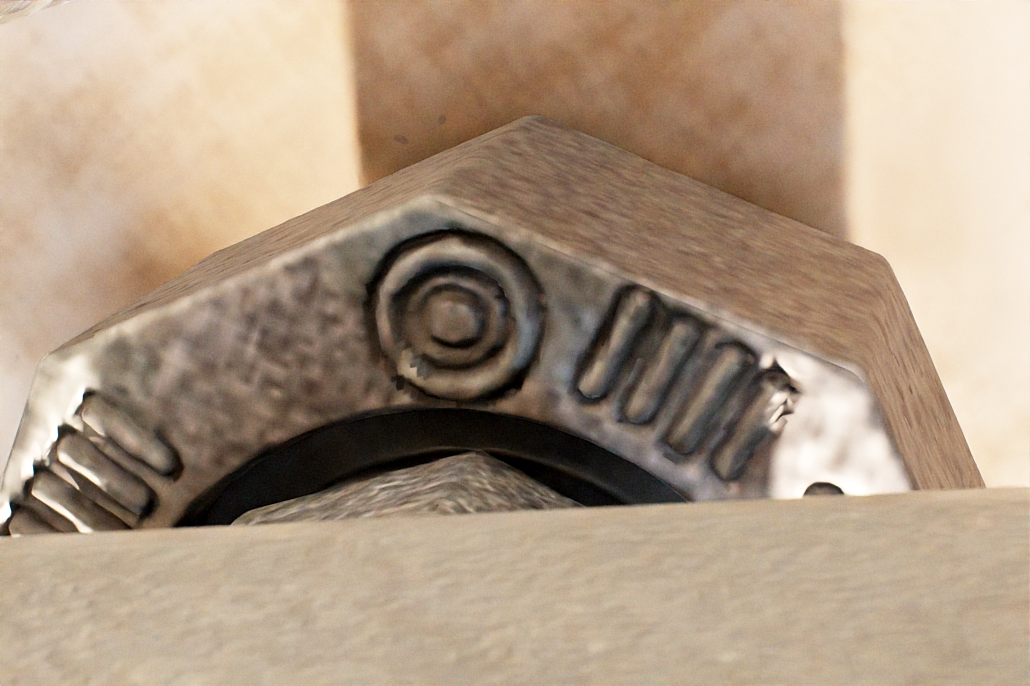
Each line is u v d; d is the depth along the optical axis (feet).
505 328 0.397
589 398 0.397
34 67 0.574
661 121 0.549
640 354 0.393
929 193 0.542
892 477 0.390
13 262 0.586
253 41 0.562
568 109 0.552
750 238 0.441
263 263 0.402
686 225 0.432
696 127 0.548
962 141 0.537
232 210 0.573
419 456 0.421
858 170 0.543
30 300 0.588
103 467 0.414
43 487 0.416
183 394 0.409
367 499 0.396
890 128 0.540
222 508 0.431
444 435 0.420
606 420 0.396
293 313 0.402
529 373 0.397
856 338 0.403
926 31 0.533
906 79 0.537
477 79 0.555
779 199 0.548
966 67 0.533
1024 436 0.551
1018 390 0.548
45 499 0.416
